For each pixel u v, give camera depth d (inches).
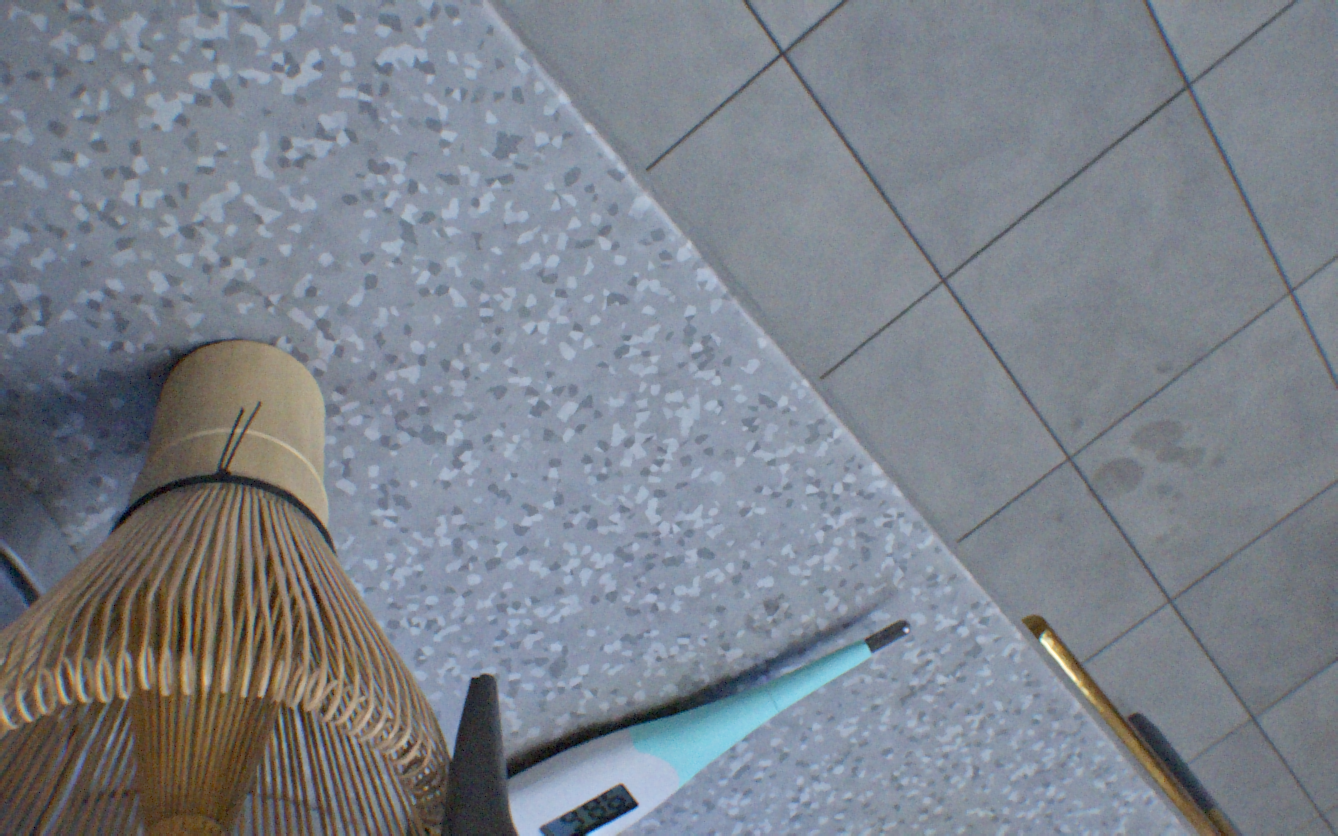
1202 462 59.11
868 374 52.46
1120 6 46.75
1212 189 51.64
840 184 47.86
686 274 9.39
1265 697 68.89
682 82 44.54
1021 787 13.25
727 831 12.58
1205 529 61.38
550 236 9.01
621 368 9.67
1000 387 54.32
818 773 12.45
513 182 8.75
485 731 5.74
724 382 9.94
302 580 5.98
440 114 8.41
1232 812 73.58
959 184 48.97
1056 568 60.47
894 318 51.49
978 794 13.15
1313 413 59.12
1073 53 47.28
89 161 8.07
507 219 8.87
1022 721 12.73
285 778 7.24
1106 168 50.05
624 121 44.78
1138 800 13.80
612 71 43.80
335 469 9.57
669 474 10.26
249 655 5.12
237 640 6.46
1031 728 12.81
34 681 4.92
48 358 8.65
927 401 53.83
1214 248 53.14
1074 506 58.71
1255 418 58.46
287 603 5.58
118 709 7.17
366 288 8.90
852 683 11.92
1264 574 63.93
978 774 12.99
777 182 47.25
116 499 9.29
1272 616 65.68
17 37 7.62
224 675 5.05
